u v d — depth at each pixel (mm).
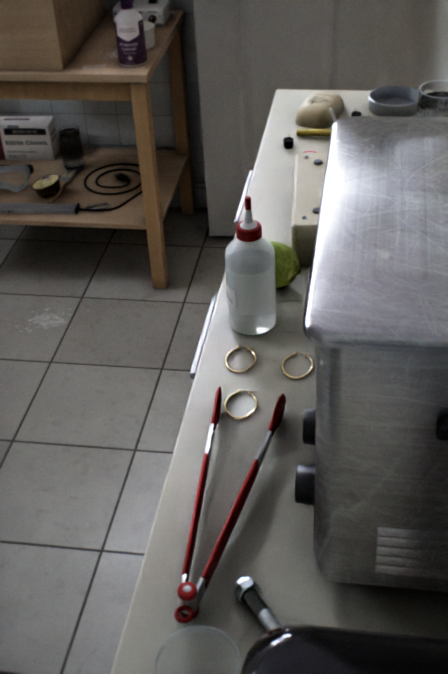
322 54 2620
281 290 1150
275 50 2625
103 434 2287
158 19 2670
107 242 3017
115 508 2092
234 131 2775
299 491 797
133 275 2852
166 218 3122
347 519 728
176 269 2867
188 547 801
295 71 2655
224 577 804
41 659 1788
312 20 2567
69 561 1976
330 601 779
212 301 1284
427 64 2611
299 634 755
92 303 2742
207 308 2693
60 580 1937
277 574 804
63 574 1949
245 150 2817
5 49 2424
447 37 2562
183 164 2956
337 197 760
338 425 673
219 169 2852
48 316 2701
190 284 2800
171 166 2949
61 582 1932
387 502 710
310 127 1520
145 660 743
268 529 845
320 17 2560
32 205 2760
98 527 2047
